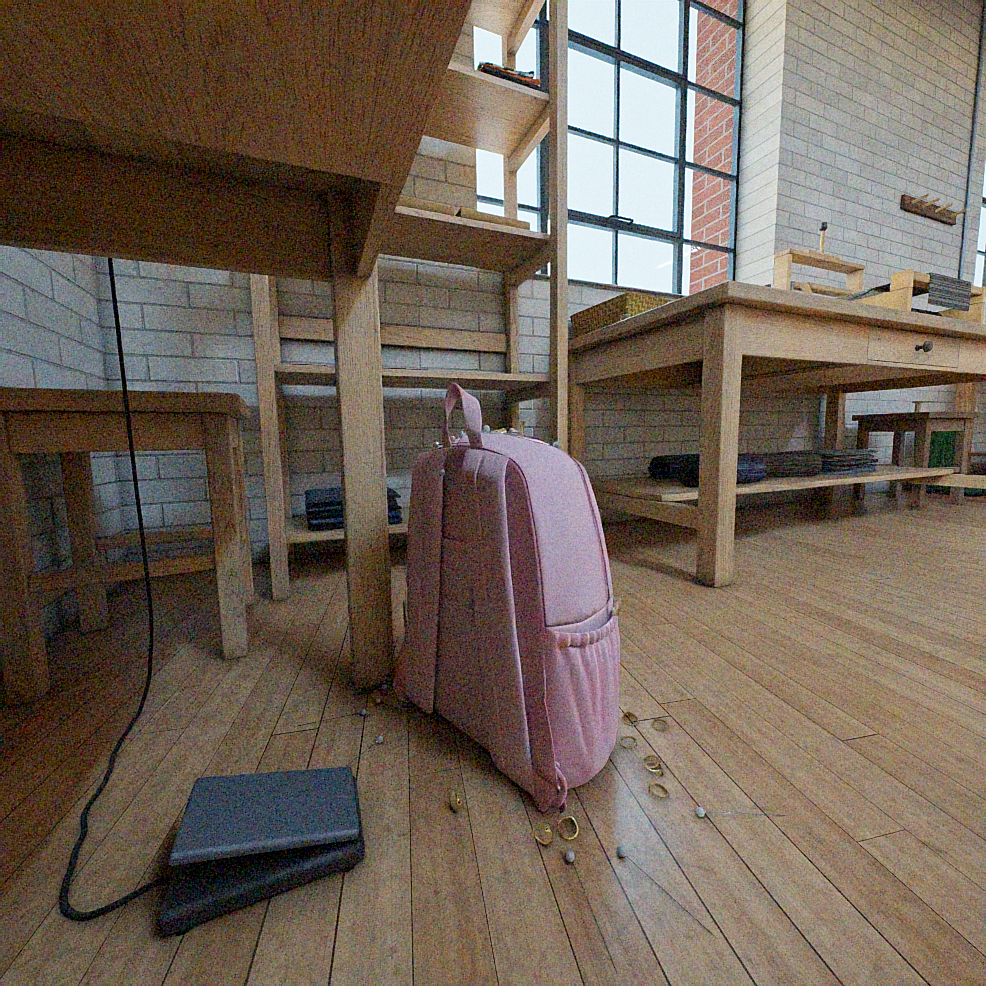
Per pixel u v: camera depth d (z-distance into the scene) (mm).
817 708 584
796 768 481
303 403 1318
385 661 656
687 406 1919
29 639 621
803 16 1977
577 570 450
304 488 1341
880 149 2278
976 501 2187
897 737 527
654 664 702
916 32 2306
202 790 384
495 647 462
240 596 737
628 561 1268
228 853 338
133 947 322
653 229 2008
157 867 382
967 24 2480
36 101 279
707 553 1055
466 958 311
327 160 344
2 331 749
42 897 358
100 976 305
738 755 502
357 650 638
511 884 362
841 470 1713
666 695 619
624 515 1837
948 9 2397
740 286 942
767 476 1629
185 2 218
